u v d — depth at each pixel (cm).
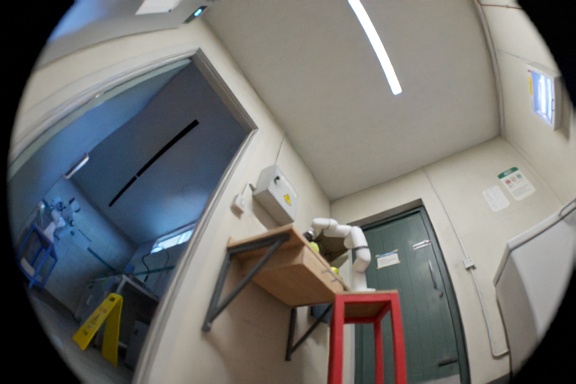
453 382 87.9
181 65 134.9
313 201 240.4
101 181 325.4
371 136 229.0
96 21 43.5
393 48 166.9
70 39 37.7
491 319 96.0
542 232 66.4
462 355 98.0
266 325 109.5
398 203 227.9
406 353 128.3
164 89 211.9
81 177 328.0
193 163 276.8
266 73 197.7
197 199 319.9
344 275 201.8
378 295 92.7
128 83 89.6
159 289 253.9
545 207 110.5
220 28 169.2
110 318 117.3
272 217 156.6
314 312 141.5
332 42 172.5
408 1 134.0
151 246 393.6
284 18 161.6
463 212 171.5
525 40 77.5
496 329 88.1
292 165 224.0
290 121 228.9
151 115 234.1
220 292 90.0
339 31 164.9
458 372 91.7
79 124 67.8
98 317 103.1
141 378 44.4
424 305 149.9
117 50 74.0
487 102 176.4
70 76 49.9
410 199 221.8
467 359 92.2
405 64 174.5
